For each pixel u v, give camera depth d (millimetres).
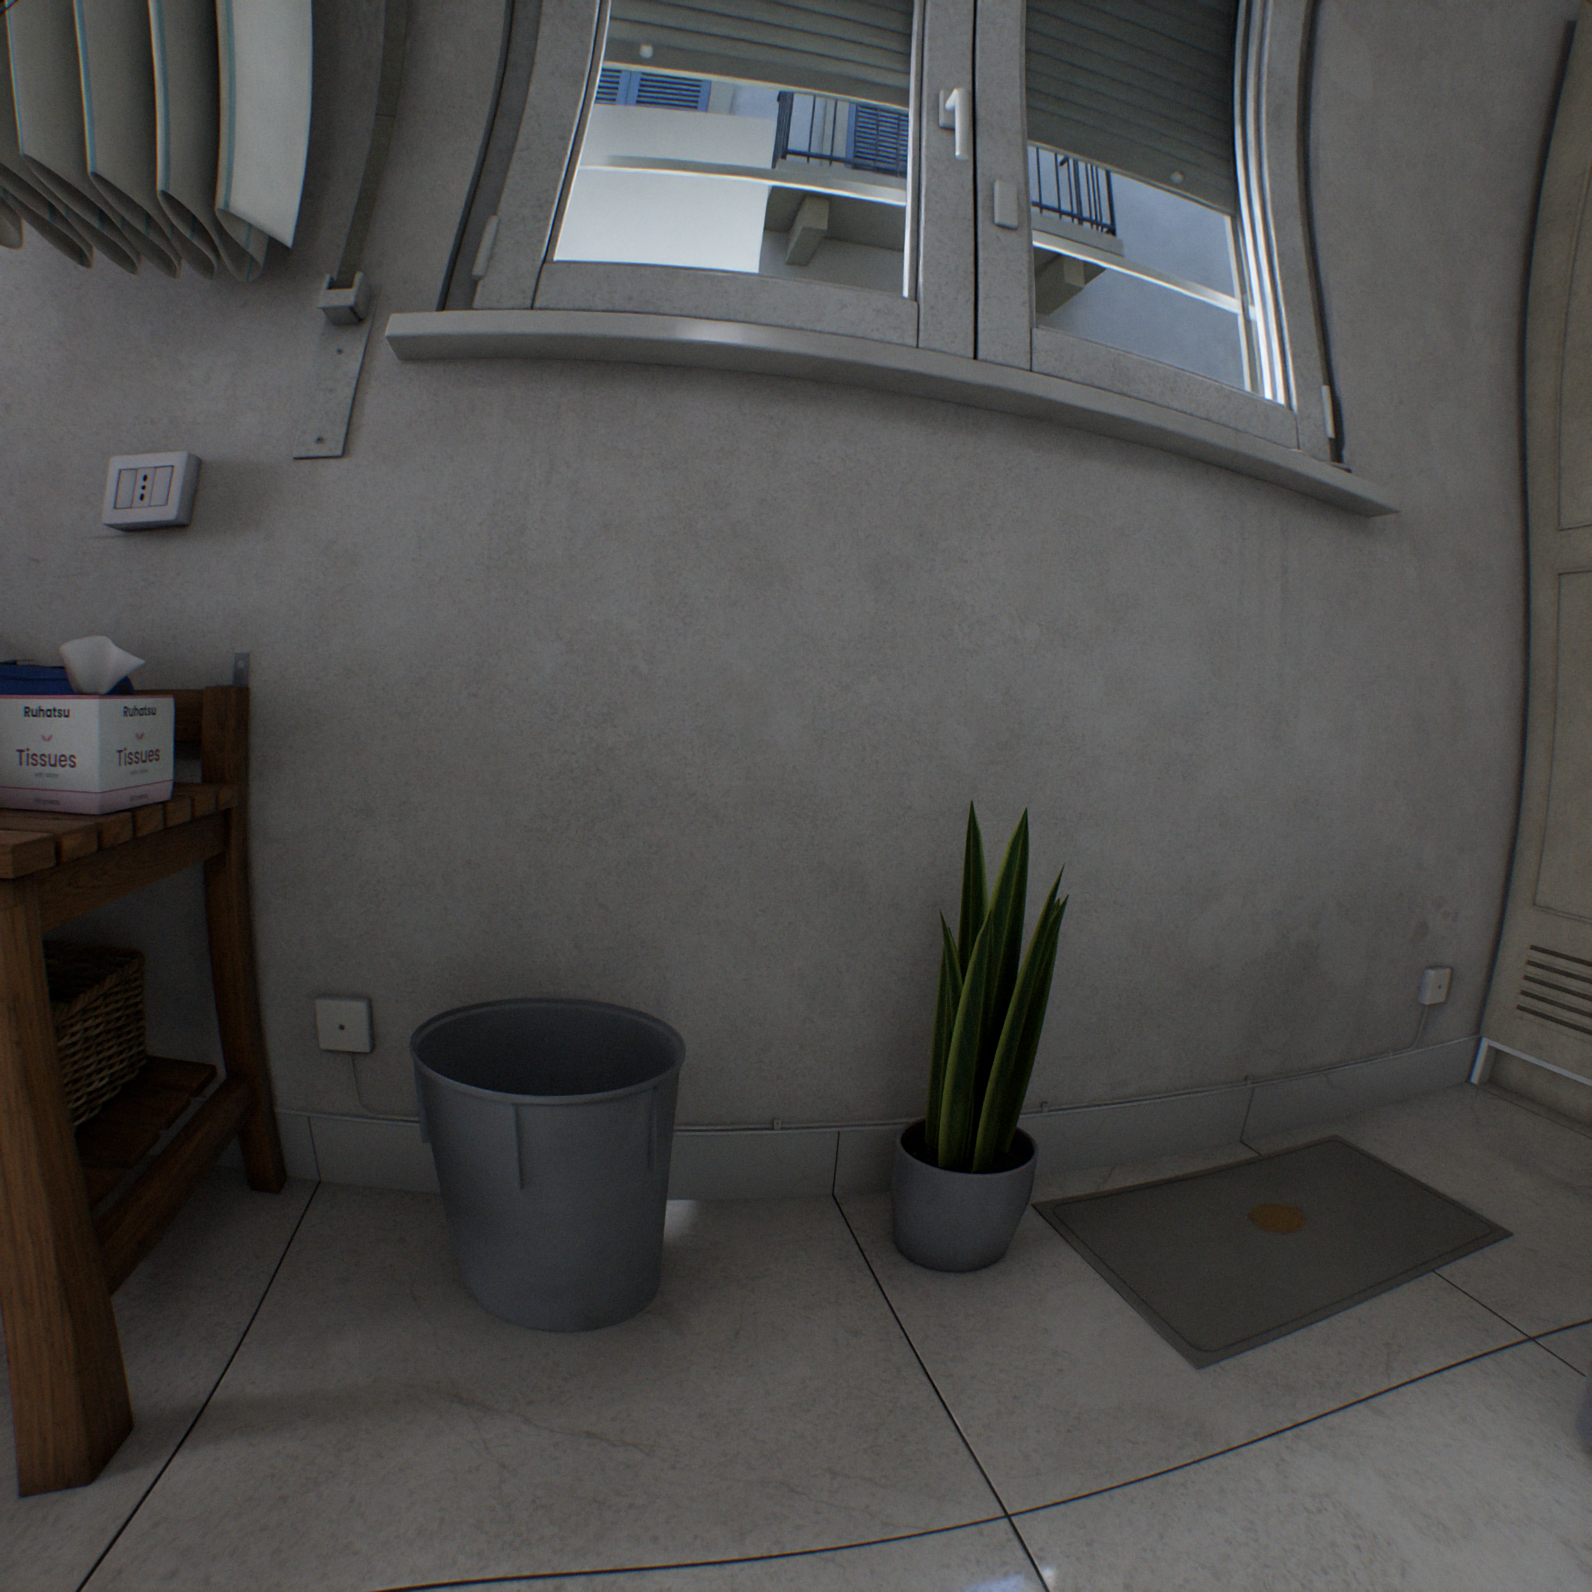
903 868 969
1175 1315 722
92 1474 420
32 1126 387
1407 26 985
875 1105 1000
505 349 777
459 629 838
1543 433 1081
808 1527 465
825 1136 981
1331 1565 420
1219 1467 502
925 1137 901
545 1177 646
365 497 796
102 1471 428
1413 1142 1053
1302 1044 1142
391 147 728
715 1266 824
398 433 793
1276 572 1031
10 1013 377
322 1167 859
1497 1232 775
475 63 730
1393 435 1061
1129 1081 1075
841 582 914
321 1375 543
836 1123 985
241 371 736
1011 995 854
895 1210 863
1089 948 1034
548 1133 639
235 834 761
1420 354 1062
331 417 767
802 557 902
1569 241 1026
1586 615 1039
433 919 868
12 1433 447
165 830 612
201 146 560
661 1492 490
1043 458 944
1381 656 1091
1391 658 1096
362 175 726
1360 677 1084
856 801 948
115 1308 556
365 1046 843
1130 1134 1077
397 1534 414
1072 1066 1052
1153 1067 1081
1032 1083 1042
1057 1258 854
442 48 720
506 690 856
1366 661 1084
